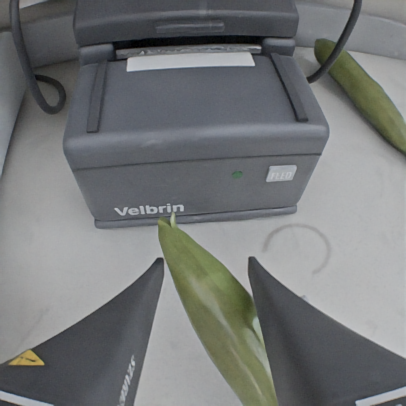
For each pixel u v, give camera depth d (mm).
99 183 180
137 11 174
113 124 160
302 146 169
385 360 62
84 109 166
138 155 164
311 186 255
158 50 188
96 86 173
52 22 293
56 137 279
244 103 170
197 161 171
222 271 145
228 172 183
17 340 187
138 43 294
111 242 227
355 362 64
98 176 174
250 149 168
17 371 61
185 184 189
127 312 99
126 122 161
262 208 222
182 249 149
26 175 257
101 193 188
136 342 91
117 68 185
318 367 66
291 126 163
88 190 184
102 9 173
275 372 87
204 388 178
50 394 55
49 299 204
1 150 236
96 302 205
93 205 198
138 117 163
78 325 88
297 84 180
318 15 324
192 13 177
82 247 225
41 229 231
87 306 203
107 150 159
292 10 180
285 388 73
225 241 229
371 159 272
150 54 190
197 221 226
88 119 159
